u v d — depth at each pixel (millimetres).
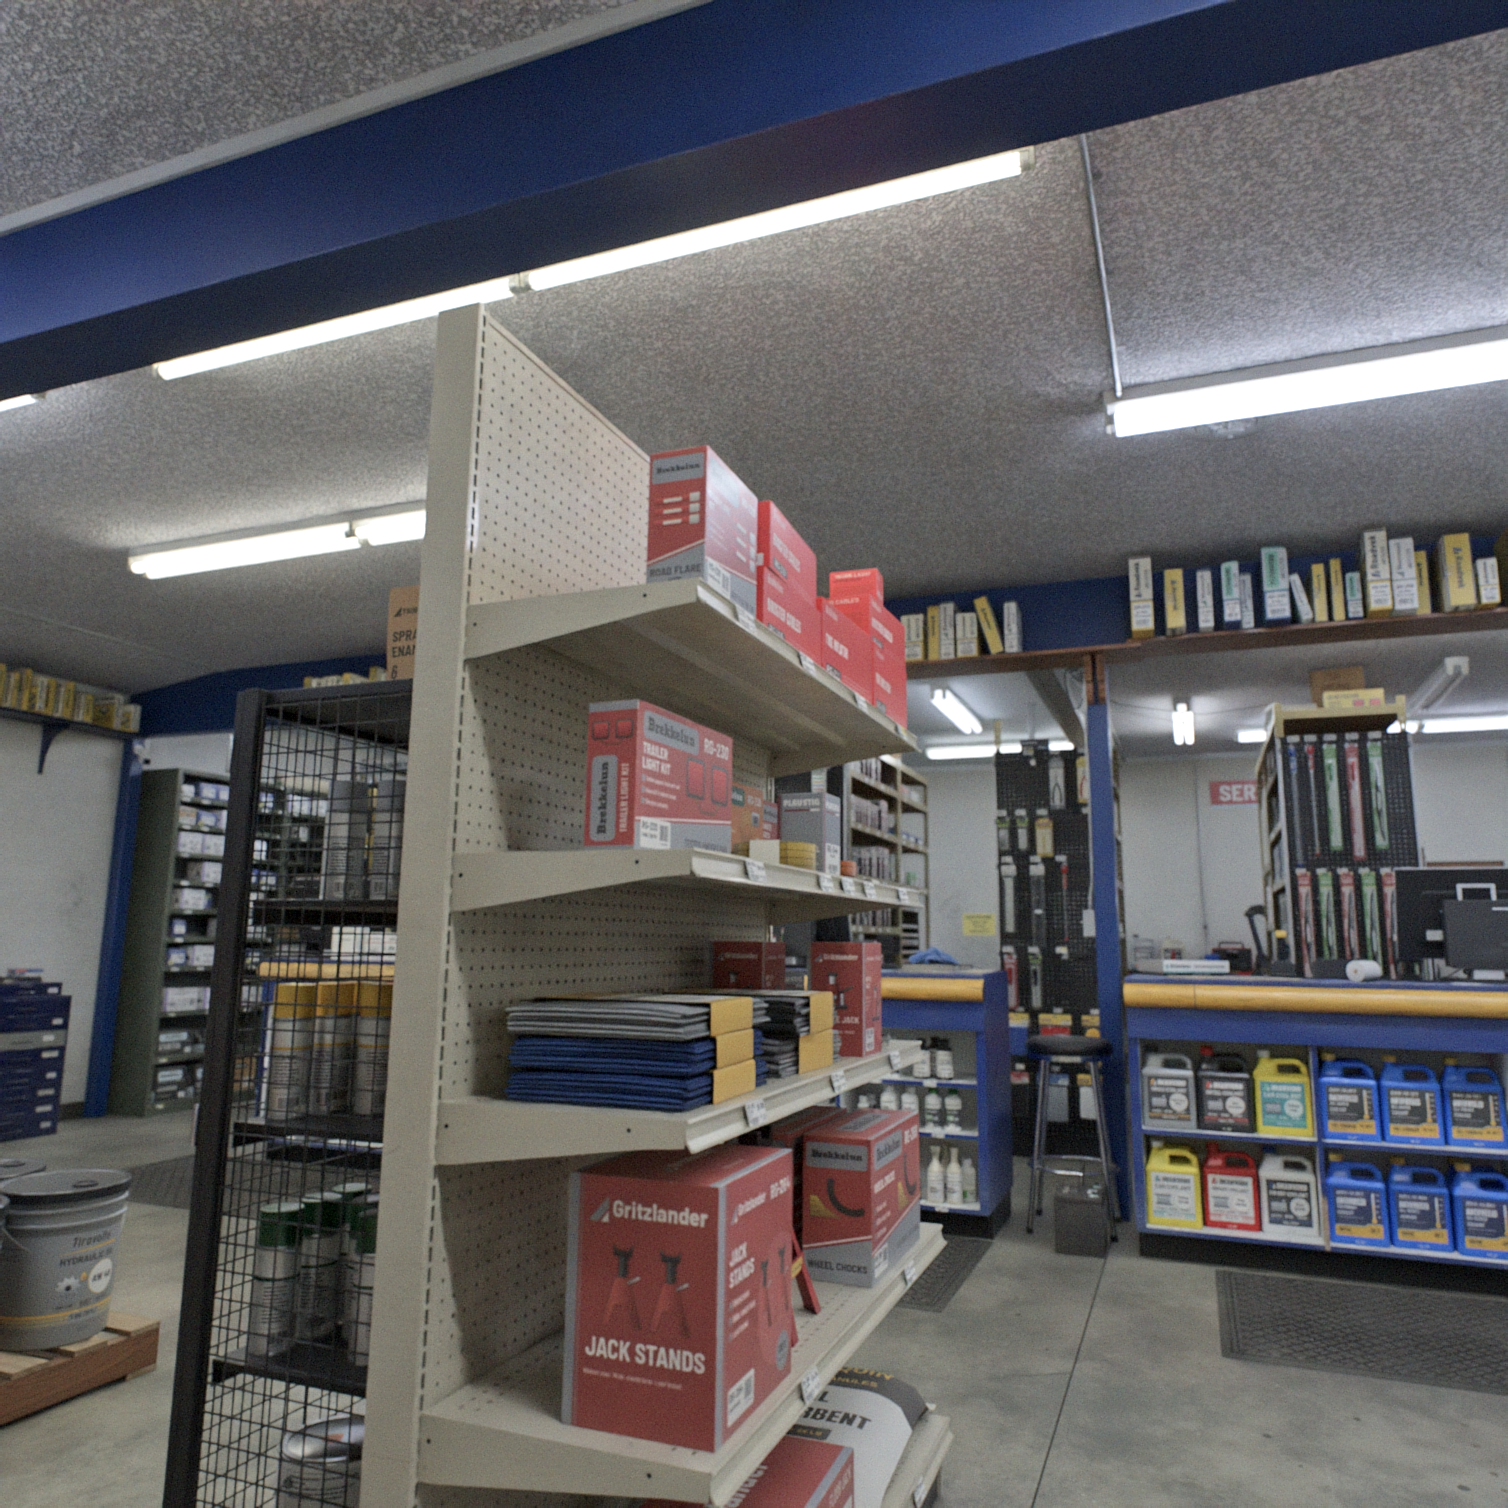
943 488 4051
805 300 2873
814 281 2790
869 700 2237
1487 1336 3231
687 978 2198
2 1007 5985
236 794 1714
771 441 3686
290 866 8393
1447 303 2851
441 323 1658
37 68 2132
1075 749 6141
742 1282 1396
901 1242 2114
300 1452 1604
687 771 1625
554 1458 1321
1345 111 2201
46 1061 6197
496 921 1610
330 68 2123
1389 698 7367
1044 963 6021
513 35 2040
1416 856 5448
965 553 4723
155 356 2573
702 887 2092
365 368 3244
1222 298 2841
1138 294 2828
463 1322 1492
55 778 6751
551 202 2017
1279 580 4430
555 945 1754
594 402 3433
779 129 1829
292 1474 1575
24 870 6543
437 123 2116
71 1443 2460
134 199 2425
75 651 6387
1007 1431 2578
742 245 2649
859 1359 3011
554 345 3106
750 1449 1354
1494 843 8688
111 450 3817
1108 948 4740
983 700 7577
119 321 2427
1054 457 3781
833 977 2129
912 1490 1990
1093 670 4954
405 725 1925
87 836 6926
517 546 1712
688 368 3222
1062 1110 5711
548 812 1755
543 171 1996
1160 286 2793
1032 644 5076
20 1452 2414
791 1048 1813
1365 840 5542
